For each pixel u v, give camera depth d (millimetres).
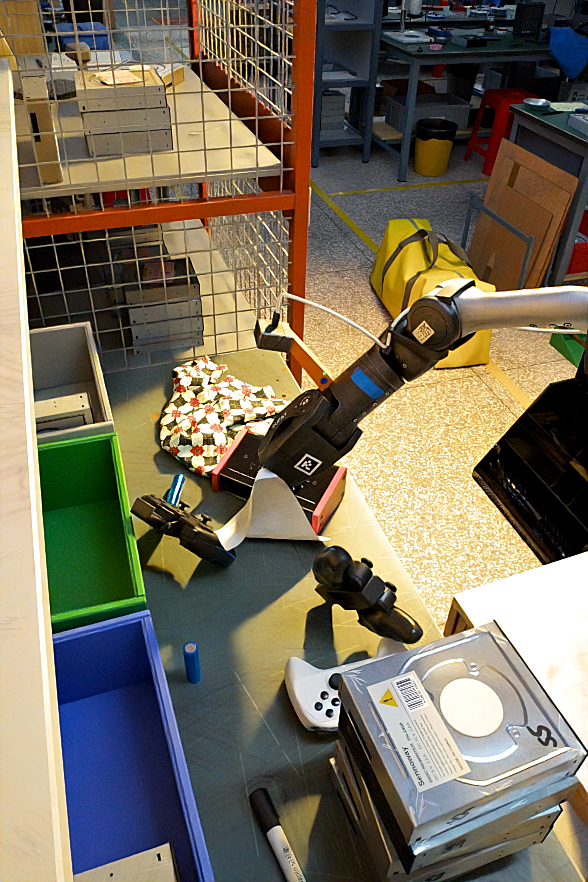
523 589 977
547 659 890
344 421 886
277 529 999
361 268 3412
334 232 3743
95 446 1008
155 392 1312
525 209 2952
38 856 177
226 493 1106
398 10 4848
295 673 809
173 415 1226
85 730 792
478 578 1930
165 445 1162
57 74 1906
